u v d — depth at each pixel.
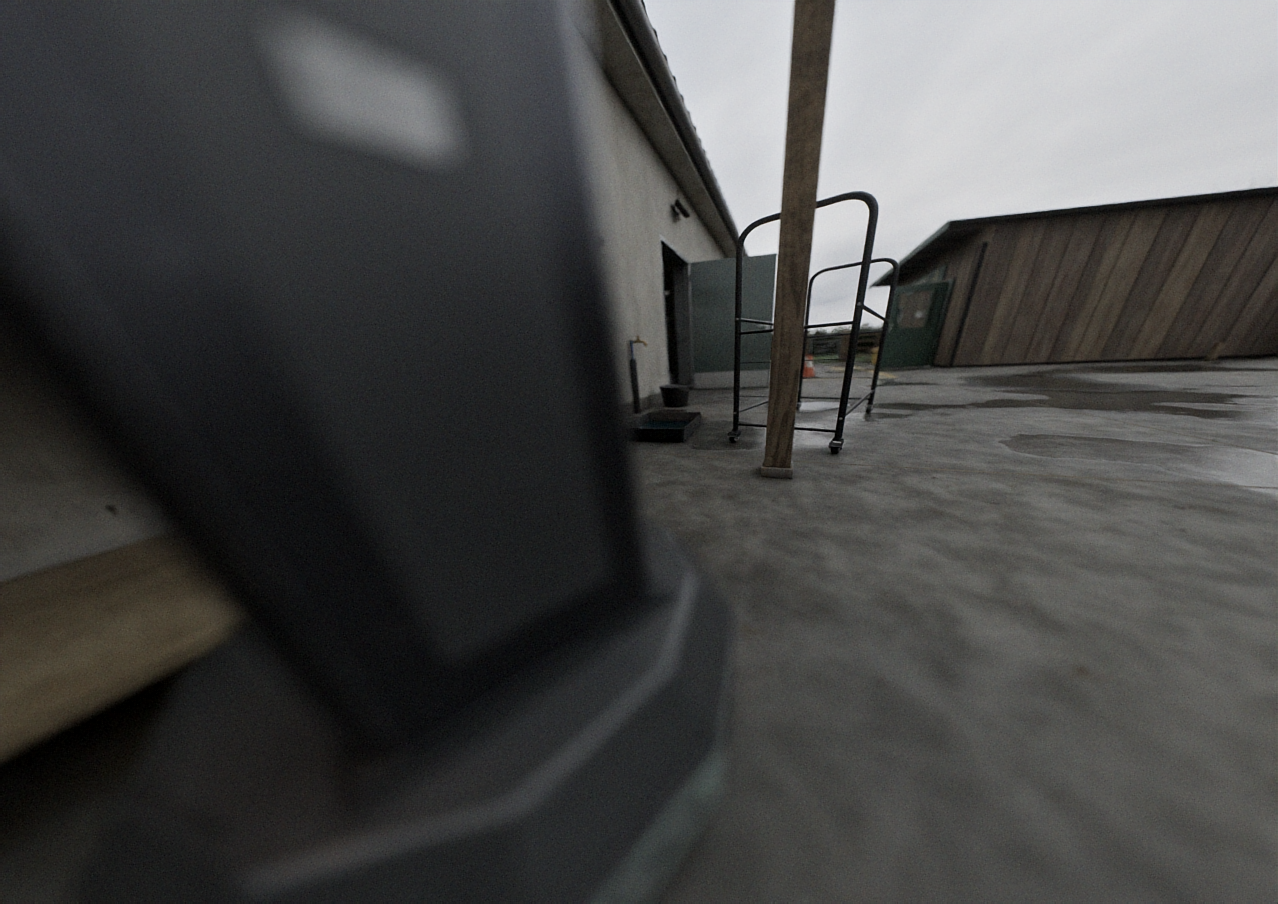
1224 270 4.584
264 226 0.120
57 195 0.096
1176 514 0.838
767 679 0.473
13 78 0.088
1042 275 5.200
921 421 2.008
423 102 0.139
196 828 0.194
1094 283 5.052
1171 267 4.735
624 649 0.297
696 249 4.325
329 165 0.127
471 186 0.157
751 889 0.288
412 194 0.144
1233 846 0.297
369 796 0.198
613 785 0.225
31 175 0.093
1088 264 4.988
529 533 0.226
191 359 0.118
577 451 0.235
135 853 0.197
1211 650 0.479
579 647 0.287
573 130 0.182
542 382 0.205
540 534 0.232
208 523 0.135
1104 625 0.530
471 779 0.209
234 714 0.258
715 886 0.291
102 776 0.400
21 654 0.391
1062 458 1.268
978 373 4.818
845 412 1.421
